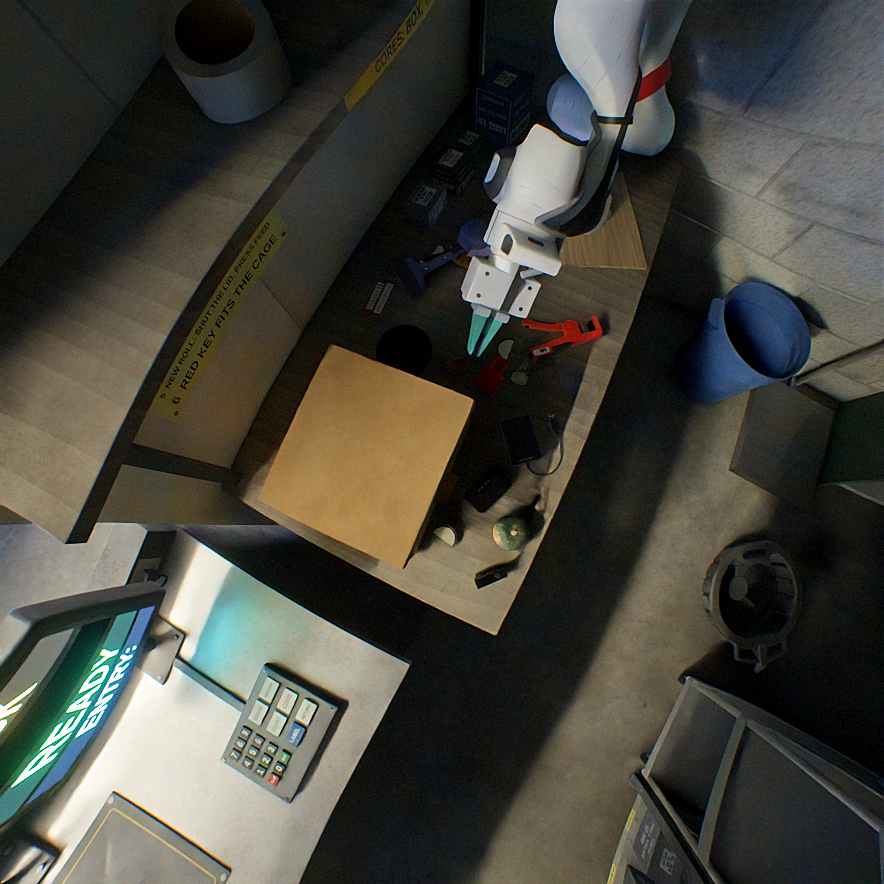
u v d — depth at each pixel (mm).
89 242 370
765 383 1445
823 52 865
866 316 1352
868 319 1359
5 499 324
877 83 882
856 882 1101
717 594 1564
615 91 468
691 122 1062
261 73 356
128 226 371
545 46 1052
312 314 1048
